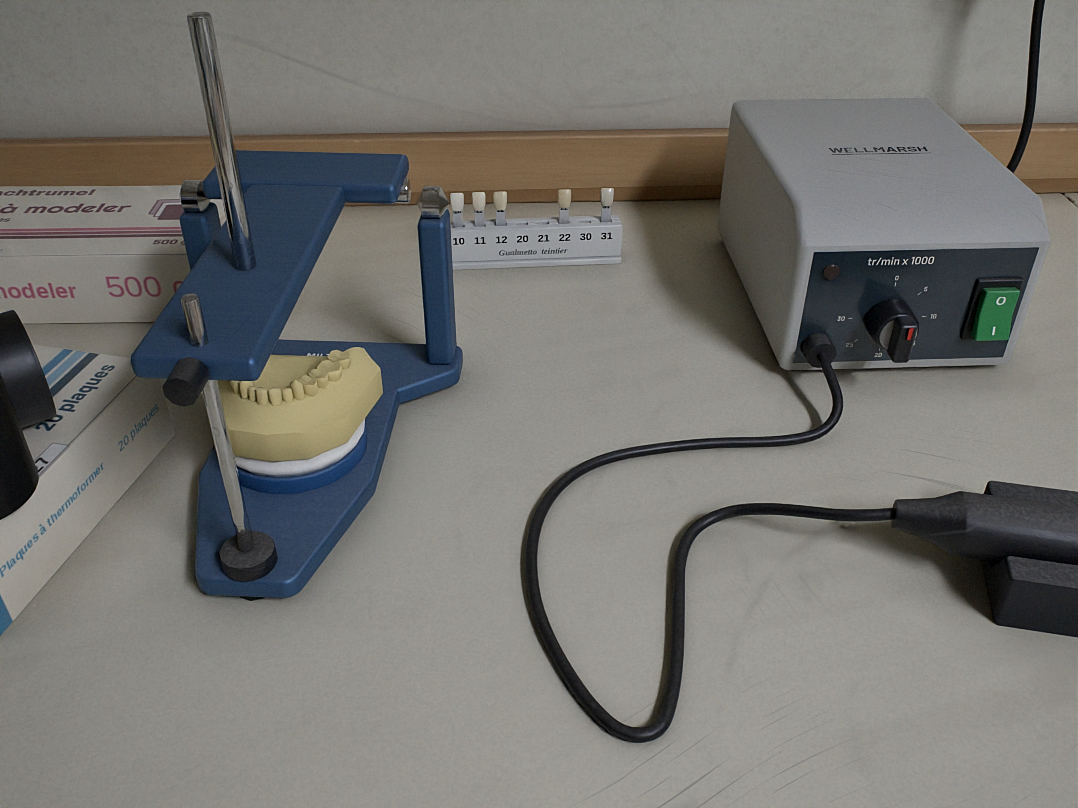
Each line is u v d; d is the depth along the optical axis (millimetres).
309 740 352
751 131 580
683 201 723
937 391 529
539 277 629
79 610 400
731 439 486
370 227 685
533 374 540
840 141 565
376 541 434
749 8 662
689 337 572
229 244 401
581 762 345
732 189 621
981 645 388
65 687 370
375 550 429
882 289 507
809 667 379
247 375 336
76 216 596
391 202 455
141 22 645
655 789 337
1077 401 522
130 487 462
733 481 468
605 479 469
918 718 361
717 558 426
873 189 511
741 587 413
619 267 640
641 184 715
